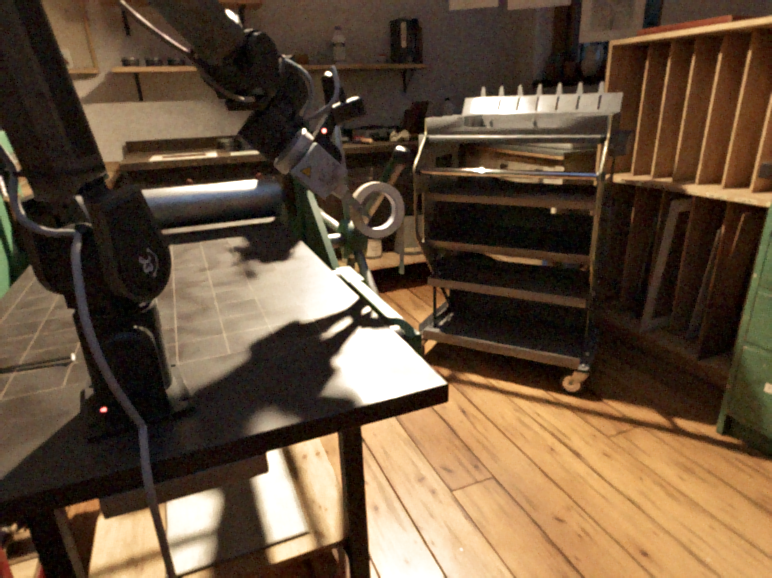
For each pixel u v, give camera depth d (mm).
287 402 430
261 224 1076
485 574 1240
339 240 1148
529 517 1404
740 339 1585
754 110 1829
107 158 2780
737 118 1810
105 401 391
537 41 3302
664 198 2146
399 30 2992
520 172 1723
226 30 501
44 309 655
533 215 2188
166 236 1006
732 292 1899
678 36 1881
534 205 1828
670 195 2153
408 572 1253
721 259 1977
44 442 390
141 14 2630
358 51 3105
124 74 2686
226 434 391
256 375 475
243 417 412
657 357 2217
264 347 529
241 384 461
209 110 2896
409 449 1694
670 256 2278
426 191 2007
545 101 2059
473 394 1993
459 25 3296
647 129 2216
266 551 1085
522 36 3405
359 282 783
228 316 611
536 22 3262
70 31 2530
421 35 3034
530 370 2151
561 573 1236
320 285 703
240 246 914
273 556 1072
